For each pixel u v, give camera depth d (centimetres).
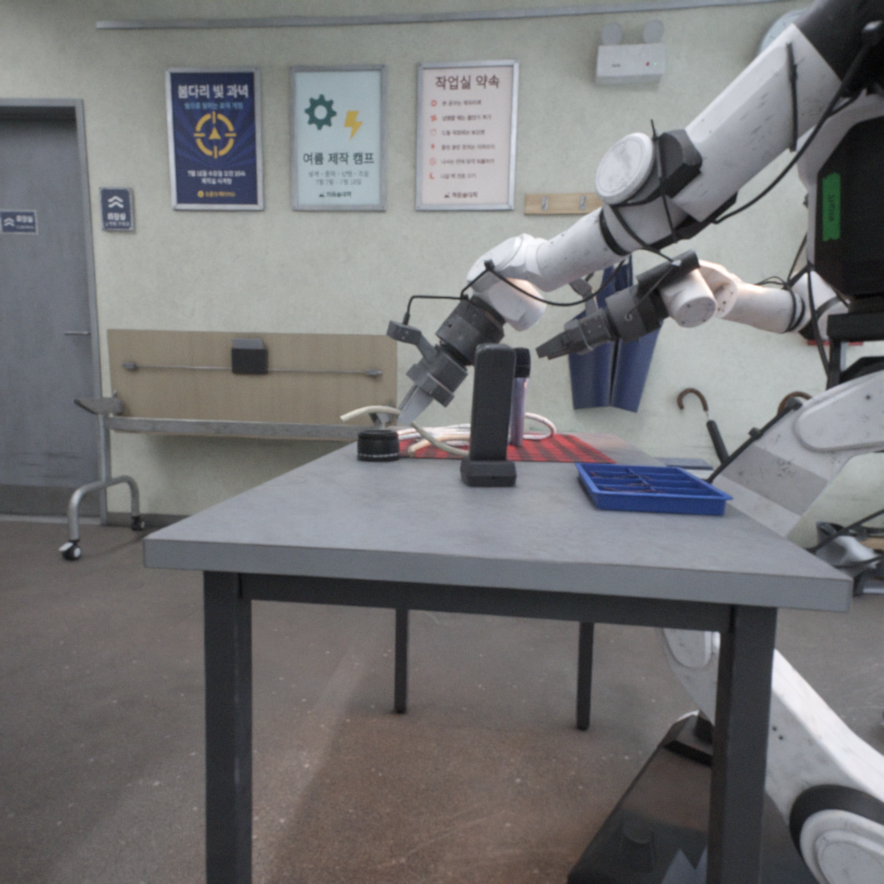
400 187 280.0
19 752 134.6
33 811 117.5
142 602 216.1
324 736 140.2
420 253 282.5
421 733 142.0
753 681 48.3
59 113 301.2
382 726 144.4
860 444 69.8
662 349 275.4
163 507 312.2
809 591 43.6
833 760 77.5
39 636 189.4
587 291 104.3
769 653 47.9
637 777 101.6
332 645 185.1
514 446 112.1
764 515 79.8
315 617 205.2
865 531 249.5
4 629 194.2
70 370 321.2
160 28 283.7
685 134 64.8
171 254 296.0
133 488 300.5
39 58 291.9
